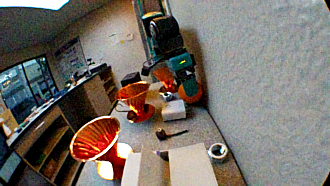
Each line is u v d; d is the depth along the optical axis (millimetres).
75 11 1412
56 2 750
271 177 51
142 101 314
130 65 2438
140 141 246
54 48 2064
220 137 198
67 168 850
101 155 129
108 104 2085
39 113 620
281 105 56
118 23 1998
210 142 196
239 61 114
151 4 794
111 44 2198
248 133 112
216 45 165
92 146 186
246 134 117
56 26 1467
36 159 466
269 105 72
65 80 2439
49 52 2000
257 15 57
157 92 475
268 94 73
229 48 129
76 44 2098
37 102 1560
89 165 187
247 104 113
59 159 739
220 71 177
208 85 258
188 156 117
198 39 244
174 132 250
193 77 266
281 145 51
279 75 55
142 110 348
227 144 183
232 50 123
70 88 1231
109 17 1915
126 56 2343
